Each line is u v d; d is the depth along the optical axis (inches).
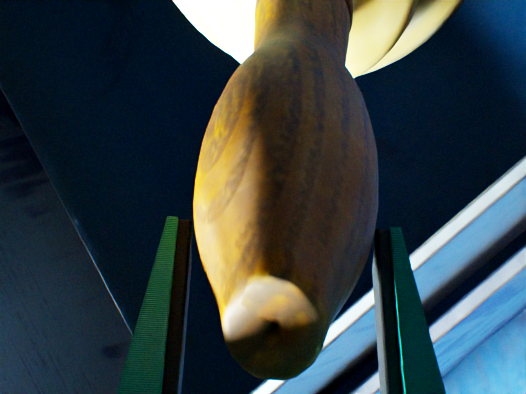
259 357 7.12
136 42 22.94
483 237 12.89
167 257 7.93
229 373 22.39
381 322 7.68
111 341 22.15
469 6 21.38
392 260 8.00
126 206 22.95
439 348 15.34
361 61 10.95
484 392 21.22
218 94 22.52
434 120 21.51
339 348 12.47
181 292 7.77
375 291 8.10
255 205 7.30
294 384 12.42
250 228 7.23
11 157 22.64
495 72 21.25
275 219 7.22
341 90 8.11
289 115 7.69
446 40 21.47
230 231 7.31
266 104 7.79
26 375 20.54
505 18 21.22
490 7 21.29
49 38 23.39
